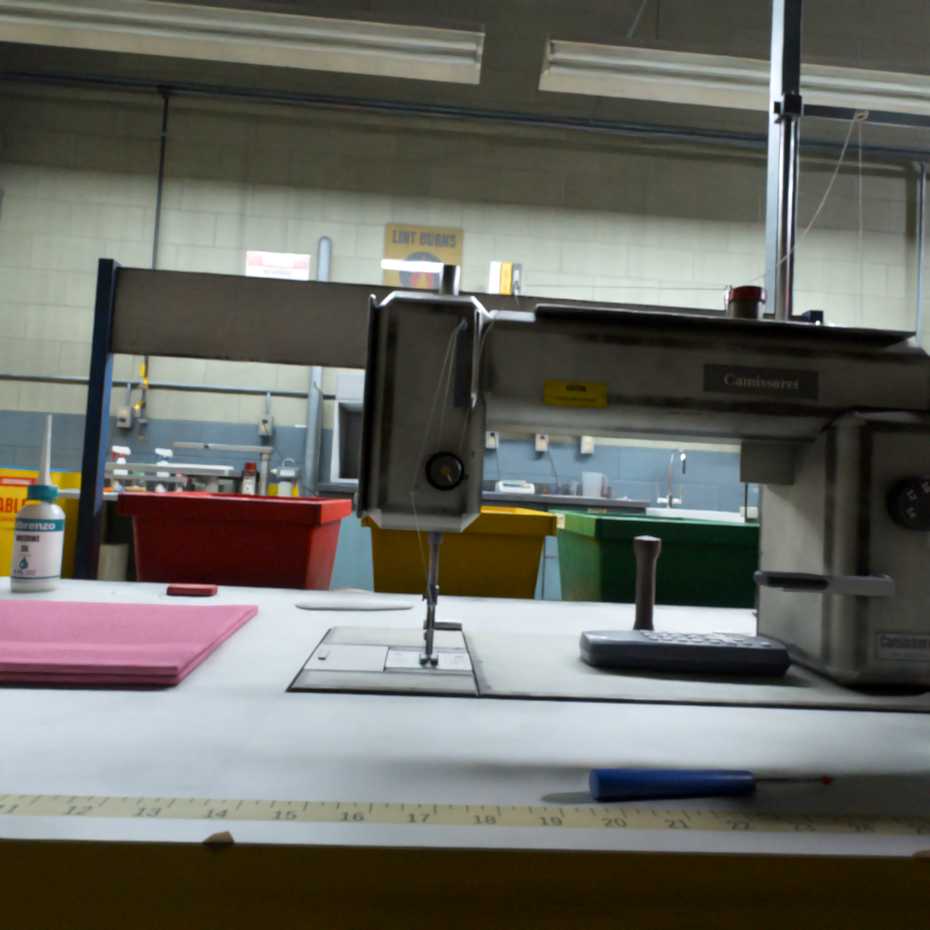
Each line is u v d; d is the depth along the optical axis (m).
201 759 0.286
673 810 0.261
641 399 0.453
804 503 0.487
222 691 0.380
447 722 0.348
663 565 1.311
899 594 0.442
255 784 0.265
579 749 0.320
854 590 0.421
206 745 0.301
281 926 0.221
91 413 1.200
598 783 0.265
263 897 0.221
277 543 1.264
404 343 0.440
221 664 0.436
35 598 0.628
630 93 2.760
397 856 0.225
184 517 1.235
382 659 0.459
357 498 0.440
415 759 0.298
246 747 0.301
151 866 0.219
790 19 1.582
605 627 0.634
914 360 0.467
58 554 0.676
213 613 0.548
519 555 1.293
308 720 0.340
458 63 2.630
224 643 0.492
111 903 0.218
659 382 0.454
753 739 0.347
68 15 2.541
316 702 0.369
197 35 2.553
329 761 0.291
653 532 1.290
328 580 1.627
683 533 1.294
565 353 0.451
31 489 0.666
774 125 1.594
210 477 3.234
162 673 0.385
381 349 0.446
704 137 3.803
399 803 0.254
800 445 0.497
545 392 0.449
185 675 0.401
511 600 0.769
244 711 0.348
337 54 2.648
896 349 0.475
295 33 2.575
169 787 0.258
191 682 0.393
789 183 0.760
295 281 1.246
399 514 0.438
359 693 0.389
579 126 3.758
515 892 0.227
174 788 0.258
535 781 0.281
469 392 0.442
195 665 0.422
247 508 1.243
